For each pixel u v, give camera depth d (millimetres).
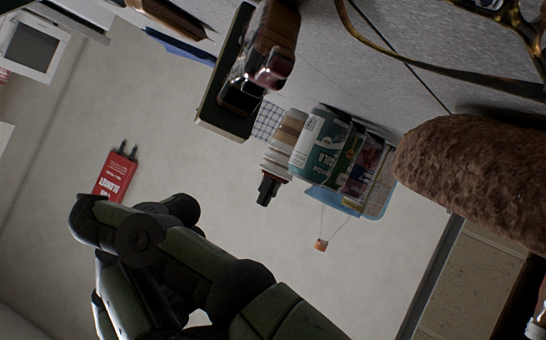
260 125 3318
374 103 742
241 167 3416
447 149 467
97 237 218
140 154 3688
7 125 3339
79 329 3668
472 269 1479
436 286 1504
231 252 3364
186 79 3640
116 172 3684
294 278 3203
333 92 813
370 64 512
